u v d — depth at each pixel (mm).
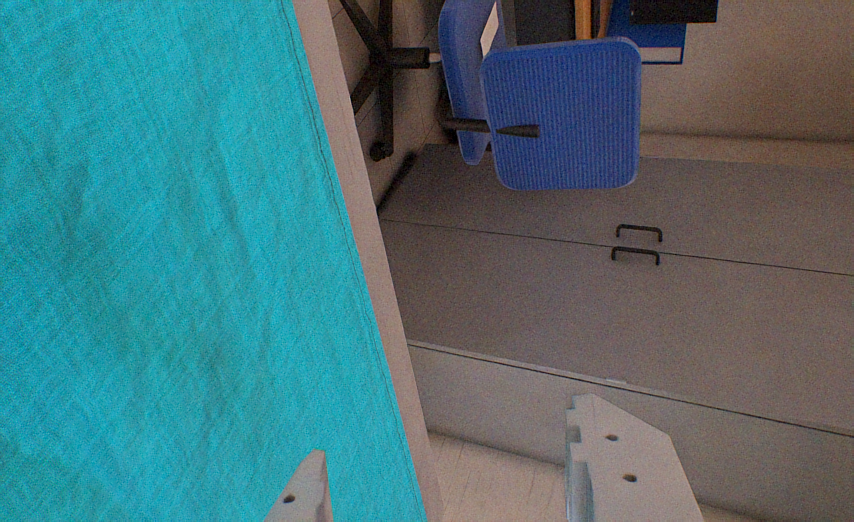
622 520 81
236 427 247
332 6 1913
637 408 1521
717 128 2759
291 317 276
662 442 97
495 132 1690
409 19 2425
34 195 163
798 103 2571
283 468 280
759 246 1734
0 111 153
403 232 2083
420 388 1831
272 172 255
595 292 1724
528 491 1735
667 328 1588
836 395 1370
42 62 162
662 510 82
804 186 1878
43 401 170
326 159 292
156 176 200
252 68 238
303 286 283
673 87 2735
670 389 1458
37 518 171
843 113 2525
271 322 263
